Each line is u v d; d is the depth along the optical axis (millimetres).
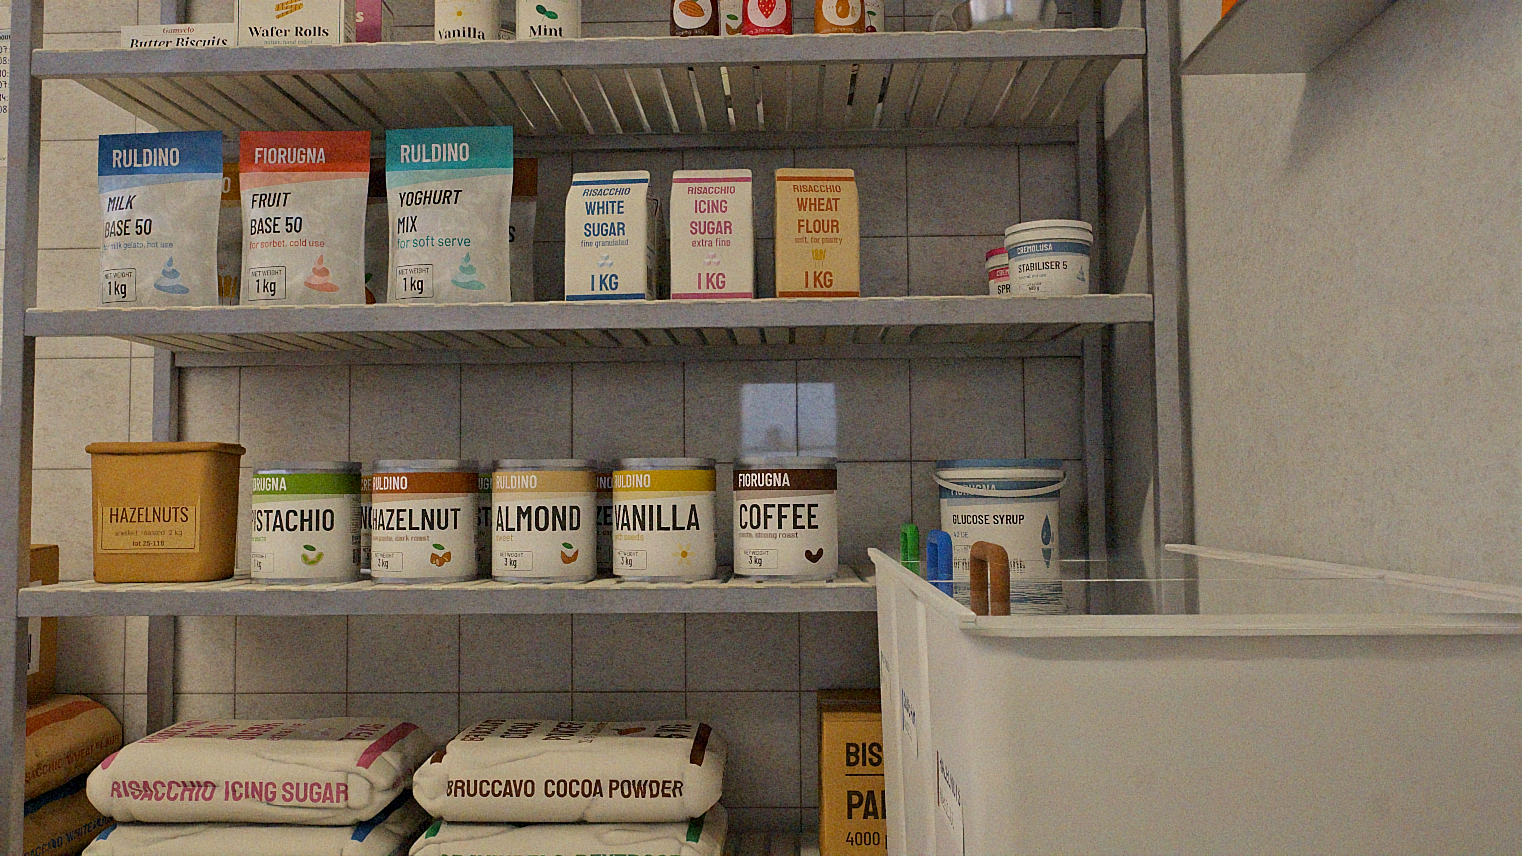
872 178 2248
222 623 2237
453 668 2220
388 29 2039
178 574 1871
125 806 1839
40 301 2281
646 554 1802
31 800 1997
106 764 1853
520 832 1829
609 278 1862
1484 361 1014
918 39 1787
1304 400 1371
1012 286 1883
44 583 2127
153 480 1875
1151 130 1770
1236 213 1574
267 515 1826
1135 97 2028
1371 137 1207
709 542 1840
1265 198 1478
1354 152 1244
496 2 1919
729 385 2234
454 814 1823
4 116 2299
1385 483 1186
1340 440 1282
